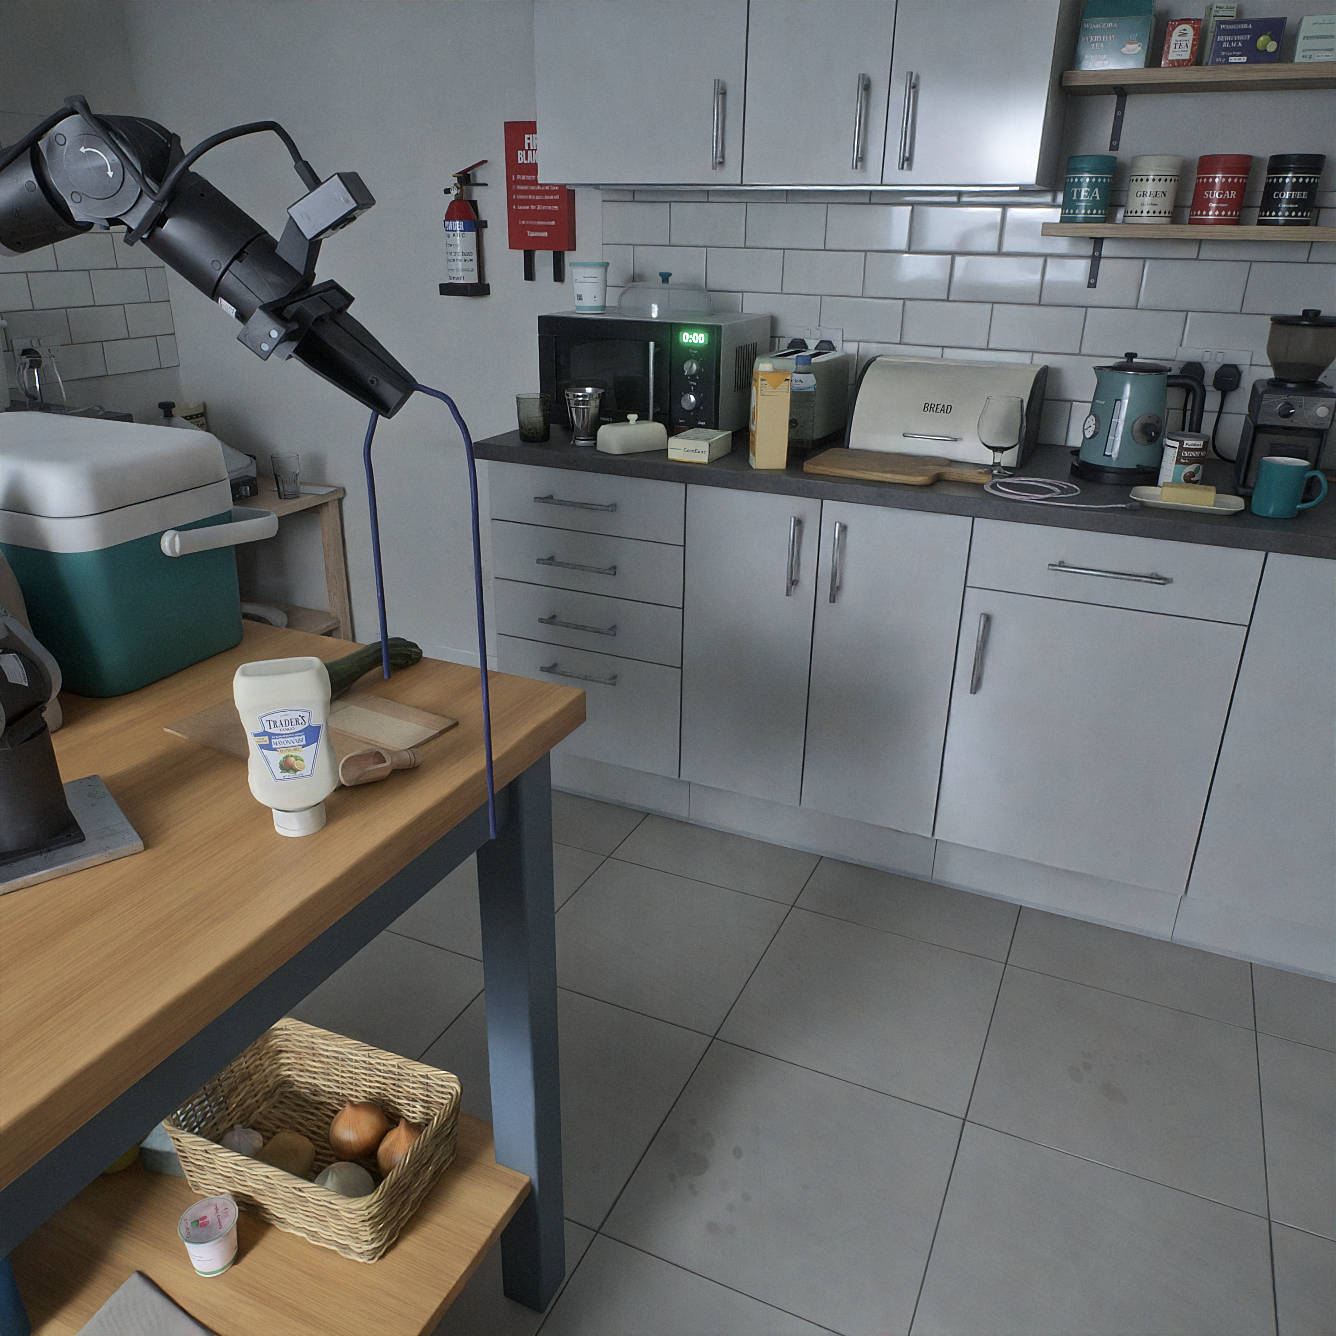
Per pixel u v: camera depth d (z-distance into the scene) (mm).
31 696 834
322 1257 1259
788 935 2249
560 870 2460
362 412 3292
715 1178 1677
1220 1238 1590
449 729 1083
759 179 2253
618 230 2745
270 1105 1473
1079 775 2140
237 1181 1272
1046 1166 1707
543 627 2565
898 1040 1965
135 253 3314
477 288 2908
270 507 3161
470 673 1219
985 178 2076
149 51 3162
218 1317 1189
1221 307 2255
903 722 2260
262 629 1338
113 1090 673
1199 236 2073
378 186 2999
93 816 899
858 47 2090
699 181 2306
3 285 2962
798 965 2159
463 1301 1480
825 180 2199
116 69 3161
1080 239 2321
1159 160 2083
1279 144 2126
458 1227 1299
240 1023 834
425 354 3125
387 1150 1329
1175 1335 1450
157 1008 699
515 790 1152
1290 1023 2023
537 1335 1436
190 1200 1329
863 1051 1938
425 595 3438
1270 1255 1565
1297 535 1799
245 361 3415
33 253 3023
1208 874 2100
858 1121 1787
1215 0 2091
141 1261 1251
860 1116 1797
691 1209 1623
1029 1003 2064
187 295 3420
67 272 3125
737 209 2602
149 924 781
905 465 2169
